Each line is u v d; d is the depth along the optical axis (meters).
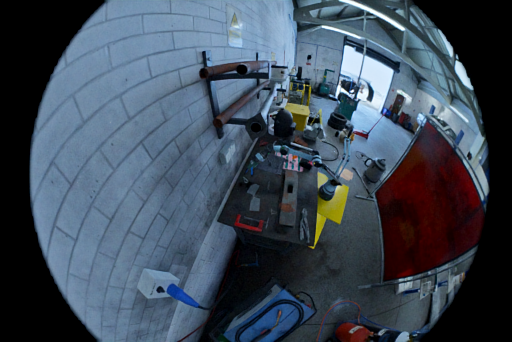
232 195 0.942
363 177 2.172
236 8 0.331
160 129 0.322
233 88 0.686
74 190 0.075
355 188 2.008
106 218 0.166
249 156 1.216
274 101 1.625
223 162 0.777
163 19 0.118
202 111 0.499
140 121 0.242
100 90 0.092
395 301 0.543
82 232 0.081
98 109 0.108
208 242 0.786
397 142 3.334
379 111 5.722
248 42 0.630
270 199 0.918
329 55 4.656
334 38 3.723
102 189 0.158
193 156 0.522
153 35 0.135
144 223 0.304
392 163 2.476
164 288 0.290
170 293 0.294
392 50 1.445
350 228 1.547
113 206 0.192
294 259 1.360
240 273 1.261
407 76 2.807
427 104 2.819
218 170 0.775
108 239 0.161
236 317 0.663
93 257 0.092
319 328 0.696
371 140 3.157
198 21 0.229
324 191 1.033
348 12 1.872
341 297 0.932
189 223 0.564
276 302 0.568
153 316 0.221
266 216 0.835
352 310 0.755
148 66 0.188
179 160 0.443
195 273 0.635
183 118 0.406
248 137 1.184
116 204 0.202
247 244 1.506
